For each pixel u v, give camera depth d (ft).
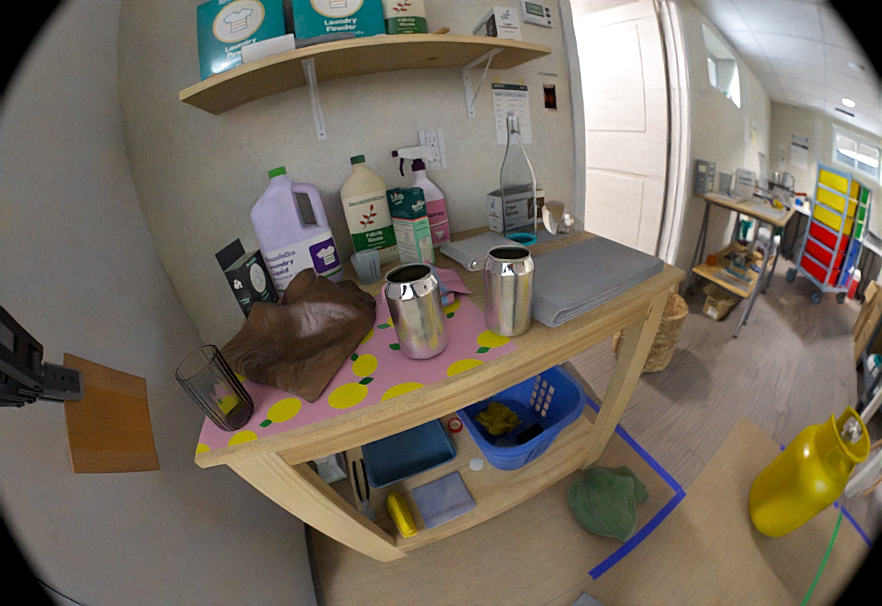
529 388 3.198
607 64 3.959
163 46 0.839
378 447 3.082
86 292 0.785
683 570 1.377
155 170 1.352
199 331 2.106
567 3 1.749
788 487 0.963
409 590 1.921
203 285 1.965
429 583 1.984
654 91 3.416
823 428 0.828
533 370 1.327
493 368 1.097
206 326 2.122
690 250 4.962
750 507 1.402
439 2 1.548
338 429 0.946
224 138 1.538
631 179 4.890
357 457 2.984
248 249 2.027
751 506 1.389
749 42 2.023
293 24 1.112
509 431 2.986
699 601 0.971
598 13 3.294
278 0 0.907
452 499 2.437
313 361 1.140
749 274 4.074
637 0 2.601
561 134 2.593
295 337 1.407
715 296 4.805
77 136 0.523
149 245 1.522
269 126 1.655
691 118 3.147
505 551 2.205
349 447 1.107
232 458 0.823
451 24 1.698
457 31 1.749
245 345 1.387
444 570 2.101
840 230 2.313
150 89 0.989
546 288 1.428
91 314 0.814
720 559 1.237
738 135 4.156
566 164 2.793
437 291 1.061
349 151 2.006
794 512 0.759
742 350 3.588
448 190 2.481
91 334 0.791
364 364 1.200
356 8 1.159
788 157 5.098
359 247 2.080
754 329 3.901
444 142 2.250
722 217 5.239
